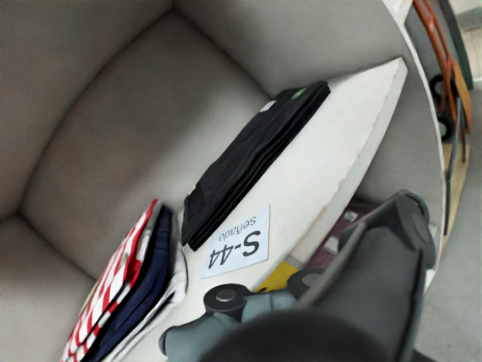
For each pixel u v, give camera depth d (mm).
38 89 150
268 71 315
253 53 294
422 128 159
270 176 176
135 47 284
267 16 198
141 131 319
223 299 50
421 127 159
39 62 123
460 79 443
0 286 100
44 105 182
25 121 157
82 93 263
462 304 226
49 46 122
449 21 380
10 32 59
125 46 276
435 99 767
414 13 522
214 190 204
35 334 101
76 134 271
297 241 97
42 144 230
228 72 356
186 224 195
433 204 221
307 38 192
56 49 136
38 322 121
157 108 322
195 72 334
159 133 331
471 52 539
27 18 67
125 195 323
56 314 162
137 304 116
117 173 313
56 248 272
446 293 298
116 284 115
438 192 195
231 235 154
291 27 192
